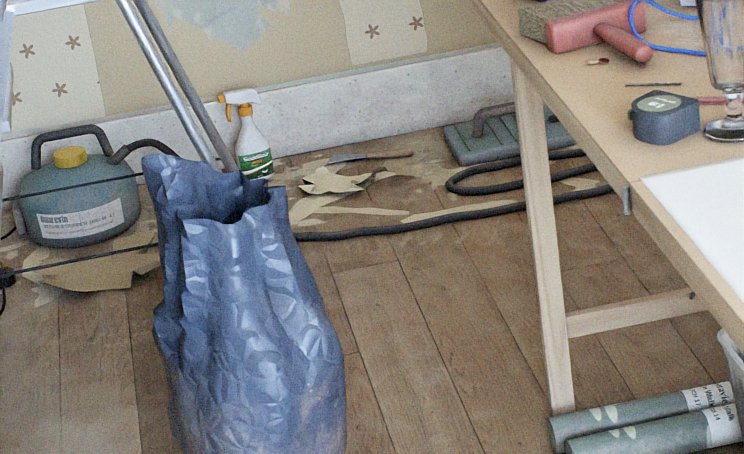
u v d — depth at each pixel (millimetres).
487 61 4337
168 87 3102
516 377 3227
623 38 2461
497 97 4377
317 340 2866
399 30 4288
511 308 3472
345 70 4305
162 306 2950
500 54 4336
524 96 2812
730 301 1807
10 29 3011
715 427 2898
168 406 3089
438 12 4287
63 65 4186
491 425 3090
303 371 2854
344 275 3709
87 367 3494
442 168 4146
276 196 2889
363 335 3457
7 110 3129
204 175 3032
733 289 1829
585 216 3804
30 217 4026
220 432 2858
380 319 3508
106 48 4188
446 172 4121
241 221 2817
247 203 3030
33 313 3751
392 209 3977
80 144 4250
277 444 2844
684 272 1942
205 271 2842
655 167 2134
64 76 4196
